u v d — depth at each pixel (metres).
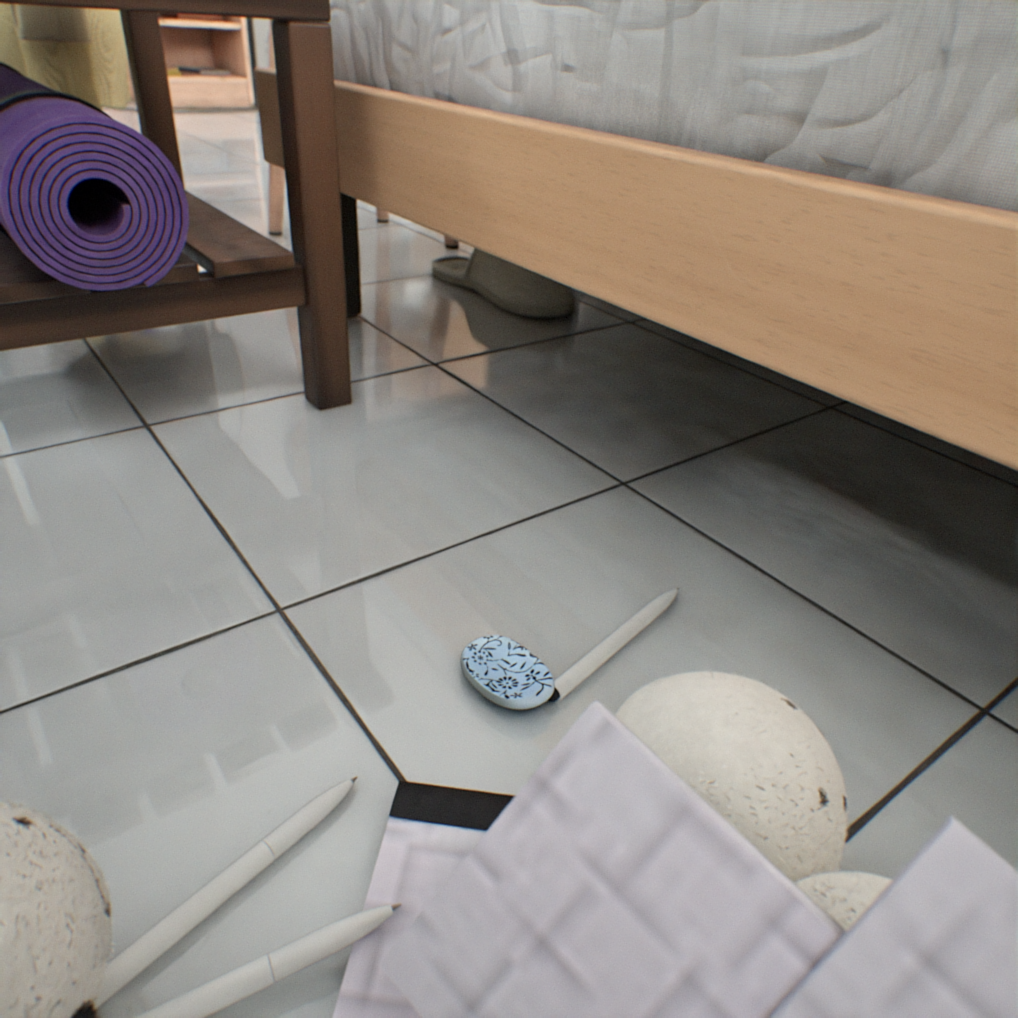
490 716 0.420
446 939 0.241
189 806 0.363
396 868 0.331
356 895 0.330
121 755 0.385
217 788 0.372
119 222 0.511
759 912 0.210
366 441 0.684
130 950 0.296
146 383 0.762
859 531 0.601
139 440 0.662
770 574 0.546
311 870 0.339
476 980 0.236
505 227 0.558
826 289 0.371
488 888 0.238
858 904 0.239
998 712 0.443
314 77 0.594
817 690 0.451
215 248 0.641
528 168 0.520
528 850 0.235
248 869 0.329
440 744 0.402
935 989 0.184
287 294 0.667
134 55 0.899
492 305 1.034
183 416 0.705
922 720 0.435
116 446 0.651
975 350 0.324
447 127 0.582
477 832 0.348
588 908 0.227
